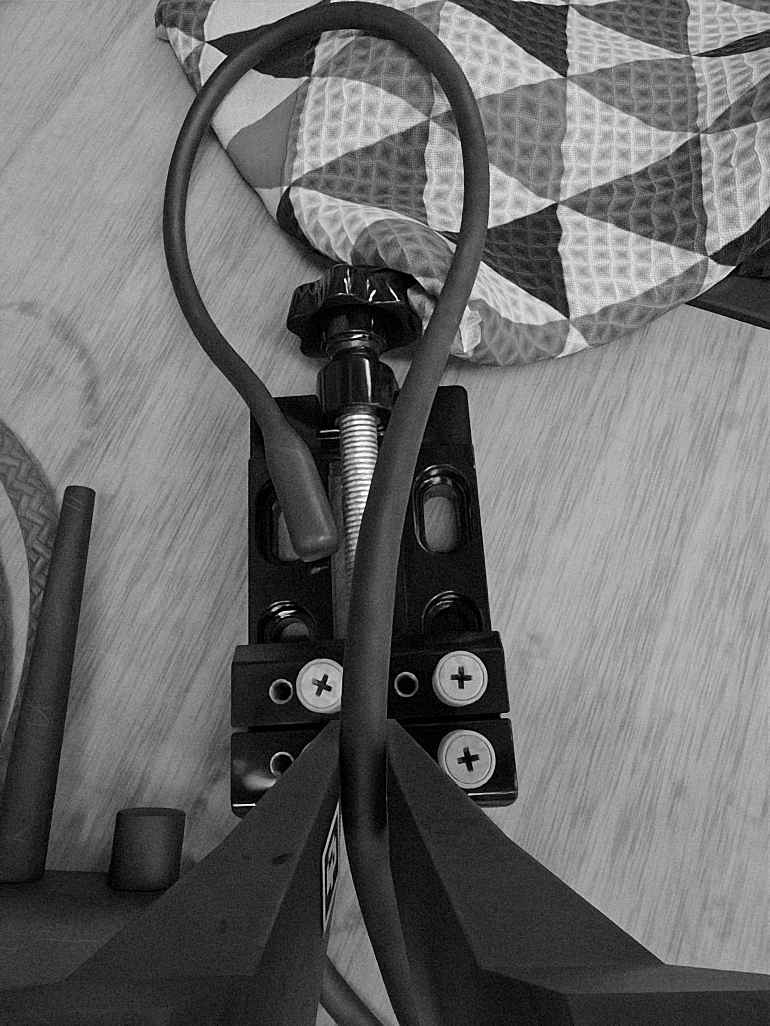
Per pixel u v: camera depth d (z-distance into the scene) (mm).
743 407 216
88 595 208
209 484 216
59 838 190
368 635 110
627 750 189
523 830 185
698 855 182
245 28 248
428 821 88
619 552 205
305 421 202
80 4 275
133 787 192
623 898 180
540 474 213
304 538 175
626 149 222
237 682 162
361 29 224
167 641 203
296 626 203
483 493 212
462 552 187
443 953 77
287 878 77
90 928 153
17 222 247
